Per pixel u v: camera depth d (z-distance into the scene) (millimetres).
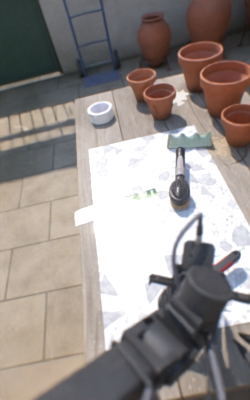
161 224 767
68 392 257
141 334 337
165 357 310
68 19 2851
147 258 707
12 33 3127
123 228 782
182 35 3332
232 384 509
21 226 1944
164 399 513
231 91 913
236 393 1133
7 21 3039
